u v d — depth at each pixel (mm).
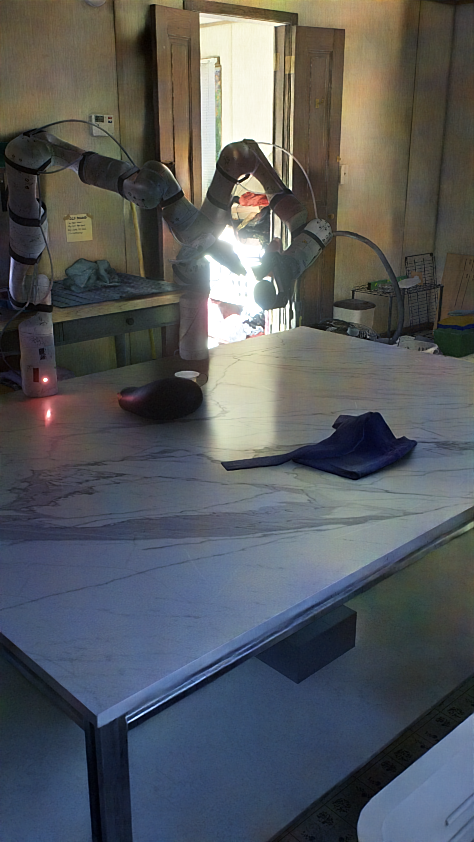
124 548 1405
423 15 5367
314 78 4725
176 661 1103
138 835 1456
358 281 5599
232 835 1455
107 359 4318
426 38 5446
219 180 2259
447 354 5544
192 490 1636
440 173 5932
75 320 3345
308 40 4631
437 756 791
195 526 1485
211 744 1670
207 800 1531
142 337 4441
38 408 2133
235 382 2361
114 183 1766
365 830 708
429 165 5818
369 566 1362
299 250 2082
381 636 2029
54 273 3974
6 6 3503
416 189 5785
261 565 1349
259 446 1870
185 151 4229
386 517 1520
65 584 1293
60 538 1441
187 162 4260
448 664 1923
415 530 1470
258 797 1537
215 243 1854
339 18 4856
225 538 1440
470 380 2380
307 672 1867
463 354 5511
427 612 2132
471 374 2440
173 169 4187
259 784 1568
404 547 1427
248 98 6440
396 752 1971
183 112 4158
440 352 5550
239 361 2583
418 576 2307
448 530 1548
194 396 1925
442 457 1806
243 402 2182
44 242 2020
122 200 4136
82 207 3990
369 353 2679
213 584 1292
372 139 5329
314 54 4687
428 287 5613
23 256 2020
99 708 1013
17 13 3542
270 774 1592
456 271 5972
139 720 1073
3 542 1427
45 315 2163
